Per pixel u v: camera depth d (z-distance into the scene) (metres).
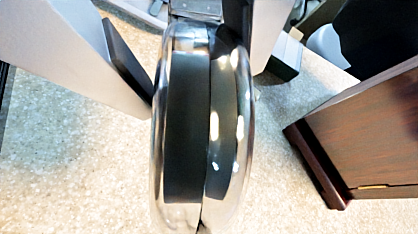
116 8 0.221
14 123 0.152
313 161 0.235
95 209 0.153
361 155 0.205
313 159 0.234
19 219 0.135
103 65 0.050
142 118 0.079
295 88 0.292
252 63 0.074
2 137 0.145
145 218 0.164
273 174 0.227
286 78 0.279
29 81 0.165
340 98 0.229
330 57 0.823
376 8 0.584
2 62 0.152
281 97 0.274
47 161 0.152
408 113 0.166
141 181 0.172
